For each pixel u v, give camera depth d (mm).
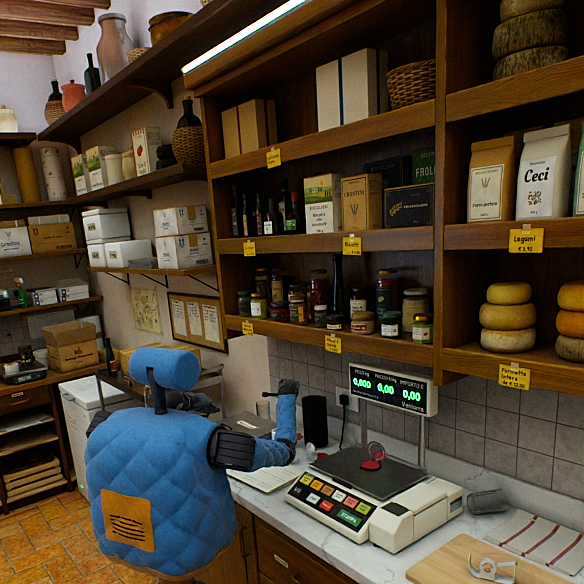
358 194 1613
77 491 3998
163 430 1430
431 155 1497
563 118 1277
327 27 1482
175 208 2534
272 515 1708
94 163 3350
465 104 1229
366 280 1910
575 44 1223
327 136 1599
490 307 1359
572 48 1229
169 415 1543
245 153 1947
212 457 1446
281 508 1742
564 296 1217
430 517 1507
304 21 1510
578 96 1234
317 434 2133
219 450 1438
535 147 1182
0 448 3741
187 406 1929
